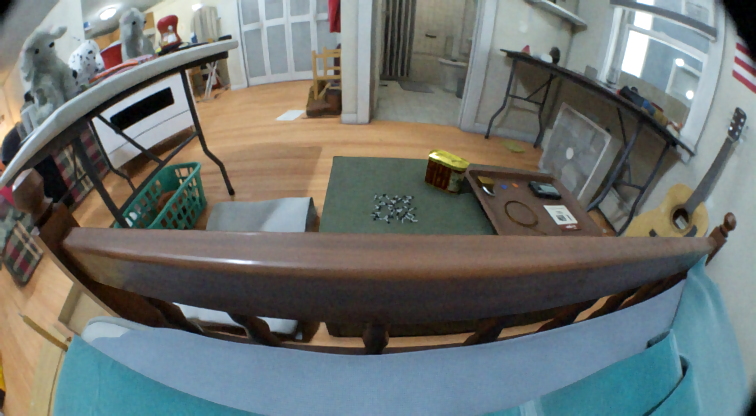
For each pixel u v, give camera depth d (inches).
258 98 98.32
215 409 4.84
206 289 6.07
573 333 6.82
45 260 26.71
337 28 52.97
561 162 46.46
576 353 6.02
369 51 53.43
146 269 5.54
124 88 10.32
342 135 63.38
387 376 6.24
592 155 35.08
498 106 63.13
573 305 9.77
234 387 5.57
